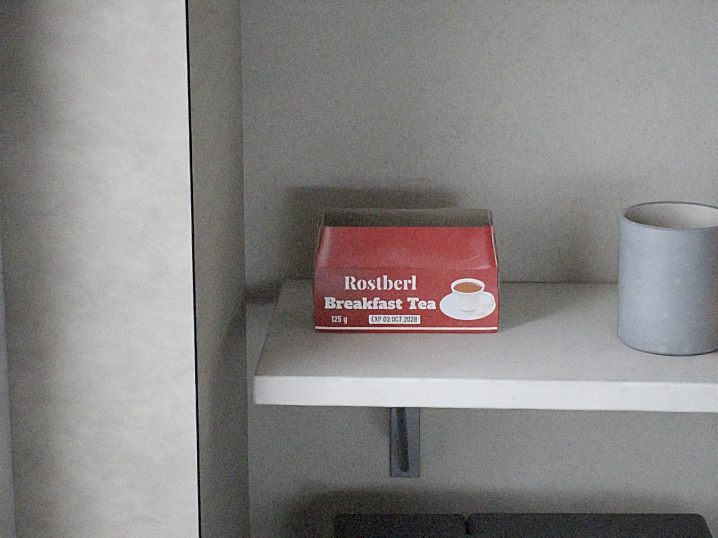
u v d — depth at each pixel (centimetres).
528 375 141.0
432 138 160.1
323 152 160.9
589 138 159.4
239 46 157.7
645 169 159.9
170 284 133.1
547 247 162.1
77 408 135.9
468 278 148.7
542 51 157.7
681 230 141.8
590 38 157.2
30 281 133.6
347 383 140.8
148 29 128.5
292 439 167.9
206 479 140.4
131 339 134.3
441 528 159.1
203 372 137.8
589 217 161.2
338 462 168.2
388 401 141.0
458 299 149.1
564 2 156.6
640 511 168.0
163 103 129.7
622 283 146.0
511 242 162.1
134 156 130.8
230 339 154.0
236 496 159.8
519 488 168.0
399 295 149.1
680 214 149.4
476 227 148.3
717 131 158.8
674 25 156.6
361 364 143.3
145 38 128.6
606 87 158.2
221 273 147.5
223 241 148.5
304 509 169.6
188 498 137.3
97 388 135.4
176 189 131.3
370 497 168.9
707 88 157.9
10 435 135.9
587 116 159.0
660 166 159.8
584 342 148.0
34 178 131.6
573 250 162.1
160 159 130.8
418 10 157.3
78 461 137.0
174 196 131.4
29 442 136.8
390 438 167.4
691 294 143.2
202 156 135.8
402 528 159.1
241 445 162.9
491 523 160.0
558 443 166.7
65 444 136.7
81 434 136.4
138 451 136.5
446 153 160.4
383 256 148.5
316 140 160.7
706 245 142.4
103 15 128.4
